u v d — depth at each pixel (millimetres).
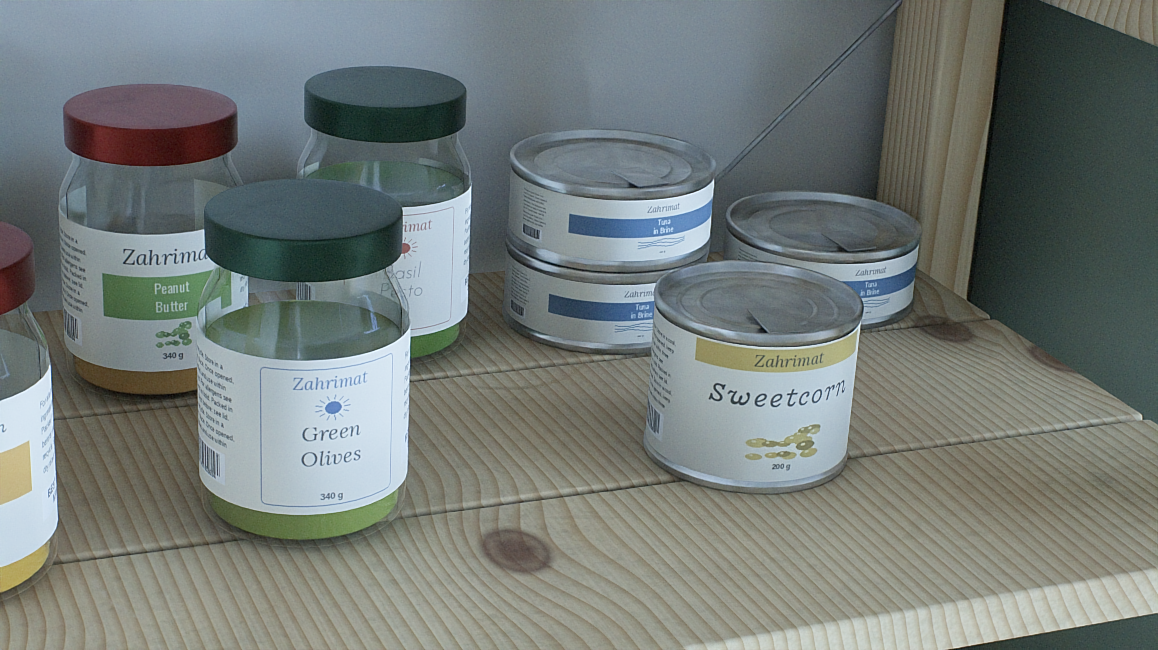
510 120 931
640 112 955
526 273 846
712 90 965
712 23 952
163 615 627
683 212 832
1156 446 784
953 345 872
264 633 620
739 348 708
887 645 655
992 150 1010
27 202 861
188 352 767
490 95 923
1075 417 806
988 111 951
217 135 750
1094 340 946
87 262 755
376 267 648
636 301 835
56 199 865
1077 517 723
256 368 645
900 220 925
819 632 643
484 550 677
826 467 736
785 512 715
